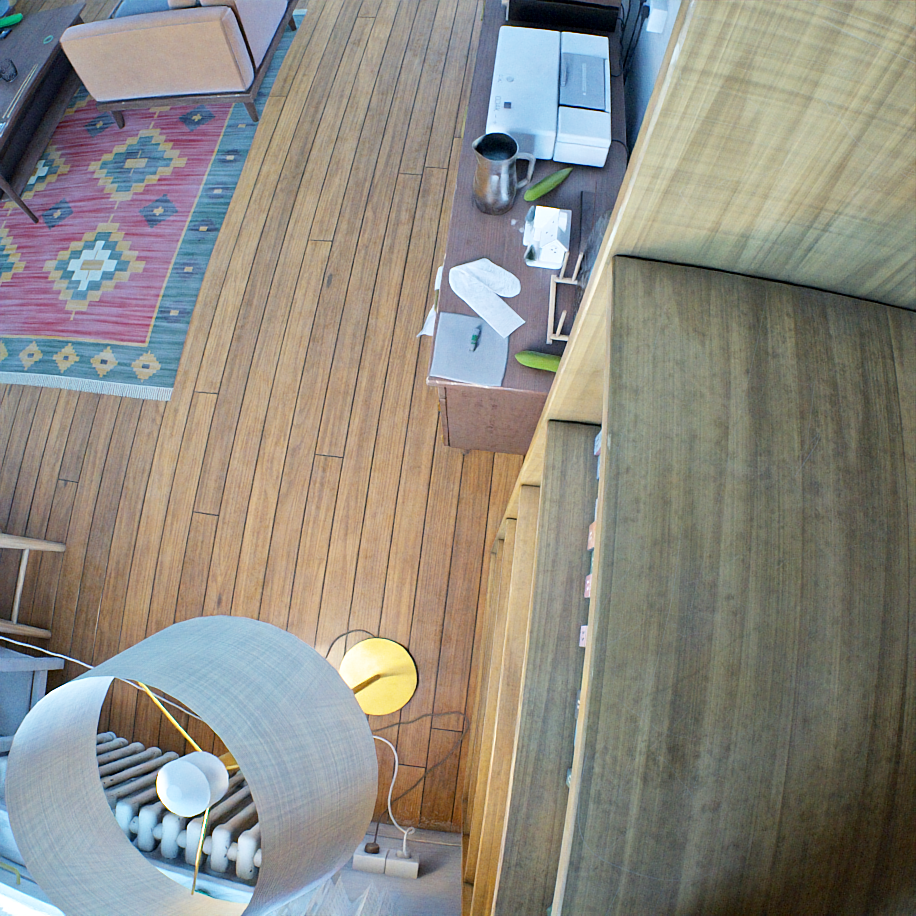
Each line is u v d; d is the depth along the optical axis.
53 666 1.806
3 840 1.044
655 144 0.274
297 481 2.052
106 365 2.174
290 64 2.605
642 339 0.351
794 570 0.314
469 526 2.009
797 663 0.300
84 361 2.180
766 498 0.325
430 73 2.566
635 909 0.265
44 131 2.344
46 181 2.449
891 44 0.184
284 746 0.471
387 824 1.750
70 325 2.226
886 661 0.298
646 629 0.307
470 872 1.090
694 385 0.343
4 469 2.067
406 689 1.847
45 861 0.404
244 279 2.267
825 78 0.212
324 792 0.497
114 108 2.346
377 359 2.169
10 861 1.029
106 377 2.160
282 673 0.560
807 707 0.293
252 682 0.509
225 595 1.948
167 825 1.141
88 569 1.966
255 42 2.203
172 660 0.482
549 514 0.647
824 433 0.335
